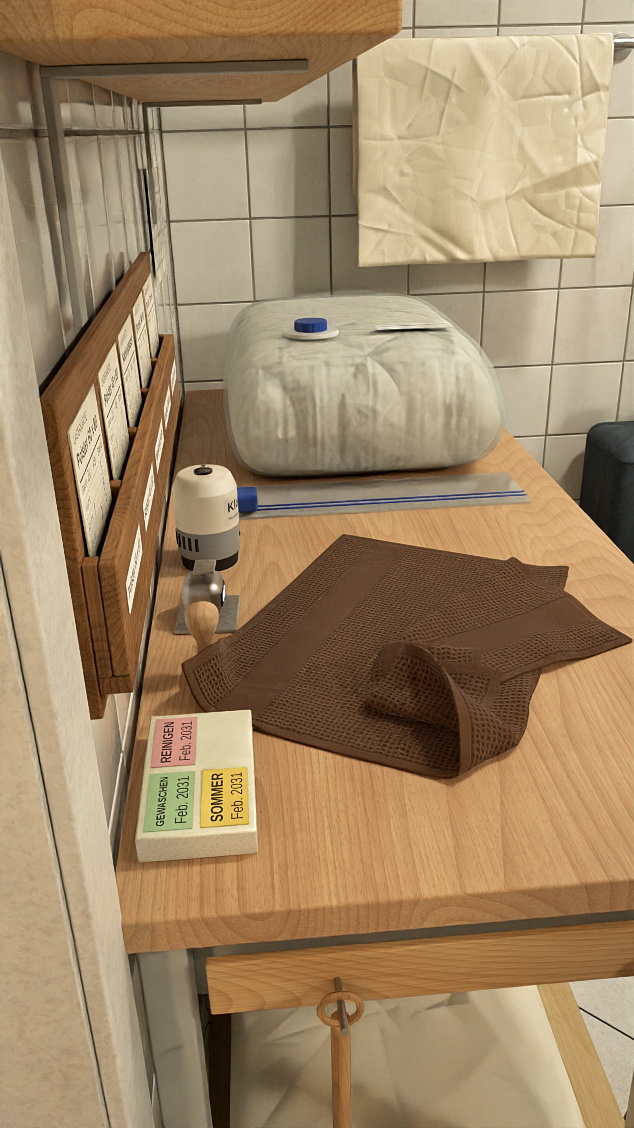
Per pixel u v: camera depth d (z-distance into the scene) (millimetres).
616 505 1784
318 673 856
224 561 1065
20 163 502
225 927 605
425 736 763
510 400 1903
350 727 778
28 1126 569
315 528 1174
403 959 637
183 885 624
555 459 1968
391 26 409
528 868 629
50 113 542
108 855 564
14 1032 532
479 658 838
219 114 1629
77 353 572
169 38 405
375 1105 1006
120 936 591
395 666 821
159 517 785
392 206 1627
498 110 1575
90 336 619
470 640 893
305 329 1296
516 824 669
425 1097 1013
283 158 1668
